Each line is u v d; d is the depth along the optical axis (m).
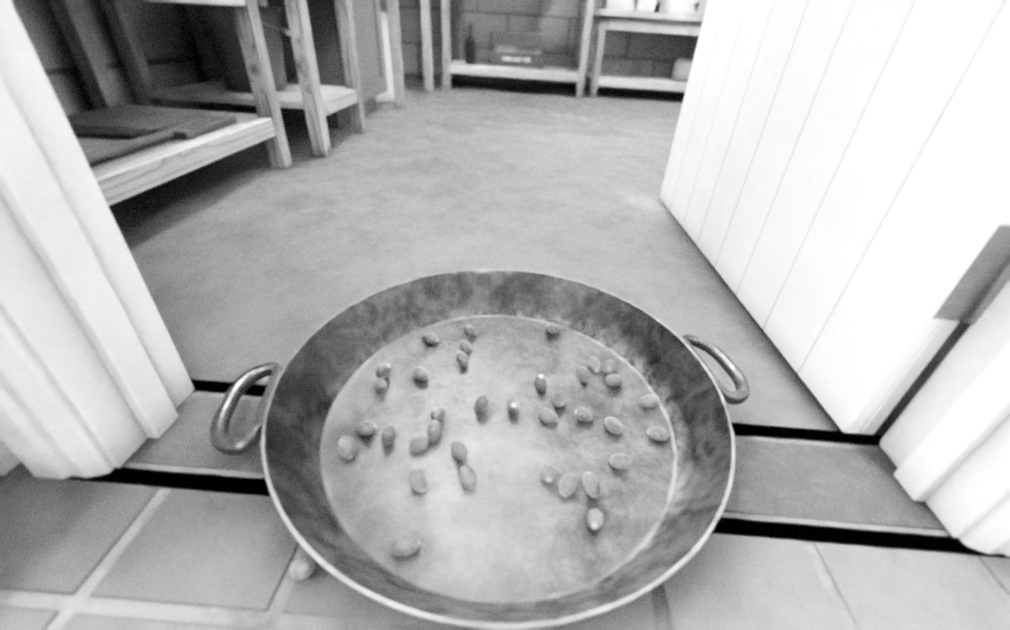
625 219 1.090
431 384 0.559
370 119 1.932
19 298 0.339
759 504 0.445
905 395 0.597
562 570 0.377
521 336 0.655
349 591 0.357
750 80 0.774
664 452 0.489
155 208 0.983
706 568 0.388
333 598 0.352
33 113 0.338
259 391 0.536
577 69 3.129
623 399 0.556
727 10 0.876
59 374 0.373
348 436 0.461
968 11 0.402
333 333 0.555
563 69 3.062
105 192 0.740
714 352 0.564
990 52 0.381
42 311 0.356
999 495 0.389
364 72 1.825
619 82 2.892
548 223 1.040
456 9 3.073
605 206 1.161
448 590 0.359
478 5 3.118
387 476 0.444
